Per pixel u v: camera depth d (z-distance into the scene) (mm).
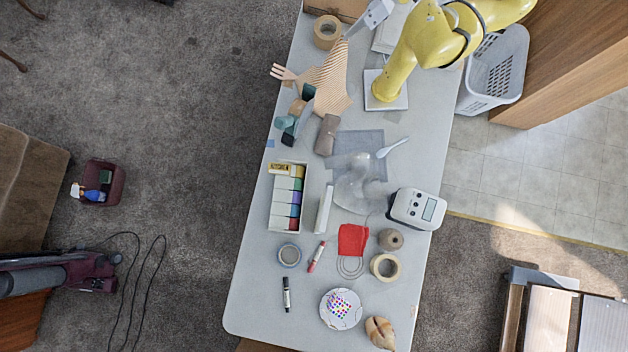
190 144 1657
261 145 1659
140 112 1677
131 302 1561
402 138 896
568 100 1345
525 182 1642
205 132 1662
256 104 1680
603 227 1618
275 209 808
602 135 1673
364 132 896
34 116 1670
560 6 1312
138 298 1565
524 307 1574
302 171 824
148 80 1690
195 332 1549
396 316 842
